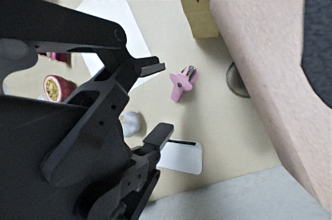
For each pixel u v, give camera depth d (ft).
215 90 0.587
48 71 1.019
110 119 0.176
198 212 0.574
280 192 0.457
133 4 0.664
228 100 0.574
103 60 0.228
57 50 0.168
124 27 0.700
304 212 0.371
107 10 0.721
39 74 1.070
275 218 0.396
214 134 0.622
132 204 0.282
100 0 0.727
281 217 0.390
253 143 0.566
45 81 0.865
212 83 0.587
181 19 0.591
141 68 0.251
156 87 0.694
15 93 1.272
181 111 0.664
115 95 0.180
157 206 0.779
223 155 0.623
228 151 0.611
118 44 0.196
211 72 0.581
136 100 0.756
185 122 0.666
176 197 0.755
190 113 0.649
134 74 0.234
